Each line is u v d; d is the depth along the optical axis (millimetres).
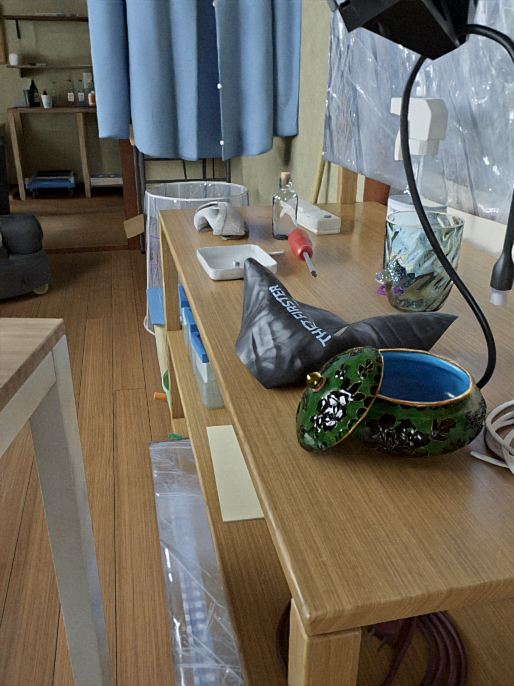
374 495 372
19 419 491
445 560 322
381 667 532
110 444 1677
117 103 1715
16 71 4983
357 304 684
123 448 1659
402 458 407
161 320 1857
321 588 304
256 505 729
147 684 1016
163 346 1895
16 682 1018
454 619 579
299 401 479
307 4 1643
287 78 1780
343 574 313
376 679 521
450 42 341
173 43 1698
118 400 1904
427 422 376
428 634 557
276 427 444
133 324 2487
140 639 1097
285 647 550
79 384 2002
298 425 420
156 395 1762
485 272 797
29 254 2754
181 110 1768
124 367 2120
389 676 518
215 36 1759
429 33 339
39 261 2721
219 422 908
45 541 1327
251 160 2490
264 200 2327
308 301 693
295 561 321
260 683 518
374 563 320
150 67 1678
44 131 5206
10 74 4982
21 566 1259
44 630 1114
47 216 4390
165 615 1146
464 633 565
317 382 404
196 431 884
